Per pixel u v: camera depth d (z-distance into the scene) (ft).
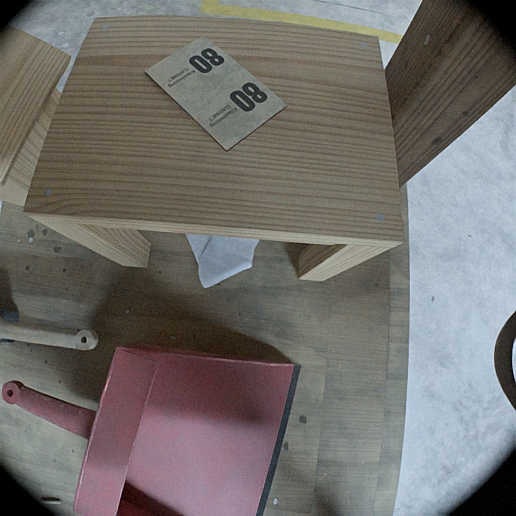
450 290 2.018
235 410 1.253
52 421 1.040
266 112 0.788
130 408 1.023
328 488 1.188
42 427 1.190
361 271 1.449
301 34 0.889
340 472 1.208
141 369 1.061
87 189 0.719
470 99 0.803
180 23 0.880
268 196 0.736
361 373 1.325
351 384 1.310
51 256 1.394
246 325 1.357
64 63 1.007
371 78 0.854
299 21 2.624
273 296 1.397
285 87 0.826
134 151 0.751
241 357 1.303
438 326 1.948
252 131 0.773
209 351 1.321
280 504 1.163
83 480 0.942
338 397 1.294
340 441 1.244
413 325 1.943
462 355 1.902
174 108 0.791
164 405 1.243
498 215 2.197
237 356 1.321
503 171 2.313
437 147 1.058
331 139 0.788
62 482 1.130
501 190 2.261
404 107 0.901
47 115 1.136
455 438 1.755
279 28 0.891
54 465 1.148
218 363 1.300
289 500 1.169
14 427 1.177
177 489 1.153
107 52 0.838
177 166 0.745
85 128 0.764
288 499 1.170
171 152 0.755
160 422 1.224
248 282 1.409
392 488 1.192
